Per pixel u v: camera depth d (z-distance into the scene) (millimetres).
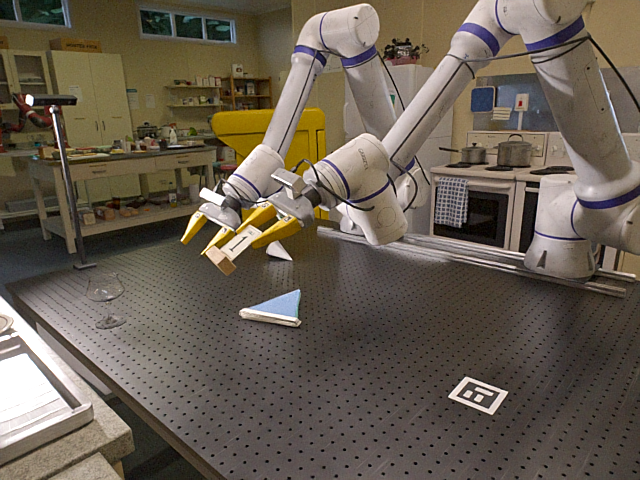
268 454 723
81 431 604
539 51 888
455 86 1071
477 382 894
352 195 947
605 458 696
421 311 1206
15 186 5655
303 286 1396
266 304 1225
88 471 536
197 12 7462
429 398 849
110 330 1148
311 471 687
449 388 878
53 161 4057
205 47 7698
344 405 836
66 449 572
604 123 1027
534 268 1394
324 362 978
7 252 4479
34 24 5881
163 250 1795
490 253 1642
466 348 1019
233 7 7799
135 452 1803
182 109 7602
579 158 1095
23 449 560
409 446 735
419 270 1504
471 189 3054
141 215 4833
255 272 1527
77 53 5848
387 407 827
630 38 2763
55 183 4162
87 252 4409
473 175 2986
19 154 5116
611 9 2795
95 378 2303
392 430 769
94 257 4250
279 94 8313
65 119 5888
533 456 704
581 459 696
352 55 1394
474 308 1216
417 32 3705
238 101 8382
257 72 8569
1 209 5612
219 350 1039
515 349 1009
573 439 737
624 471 671
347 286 1387
